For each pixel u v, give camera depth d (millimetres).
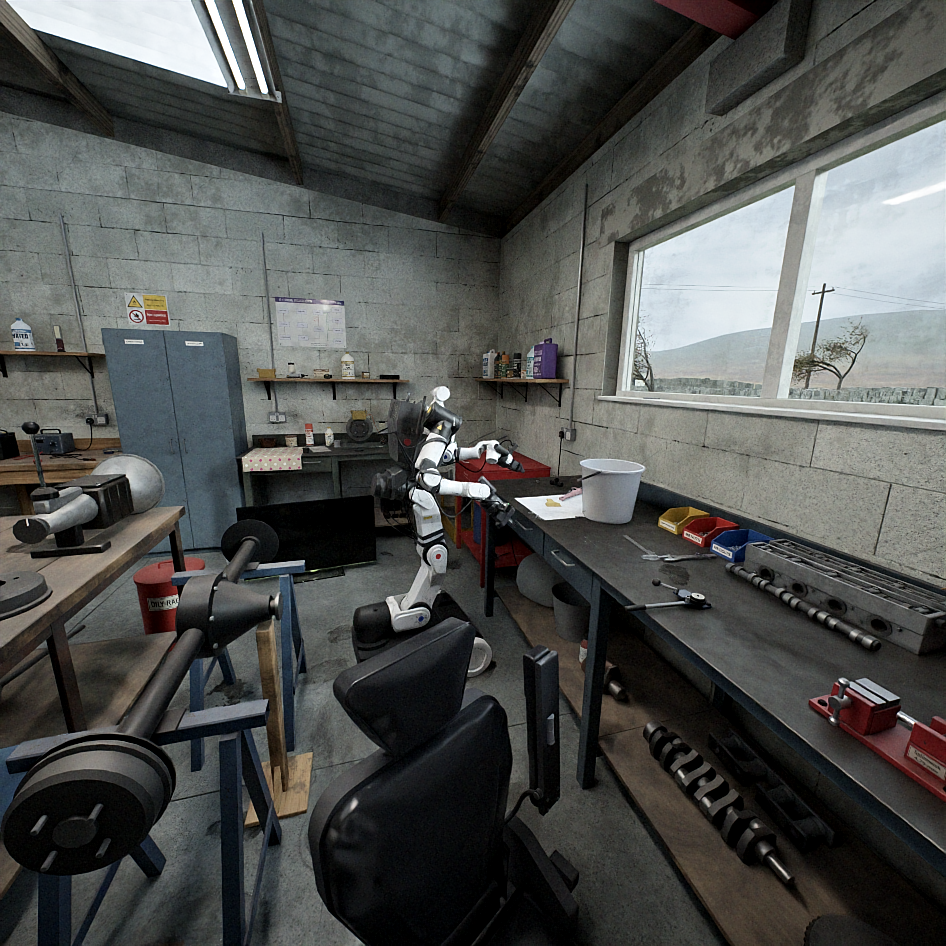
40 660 1929
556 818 1455
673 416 1987
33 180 3098
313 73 2458
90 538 1682
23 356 3305
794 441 1444
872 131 1274
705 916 1193
